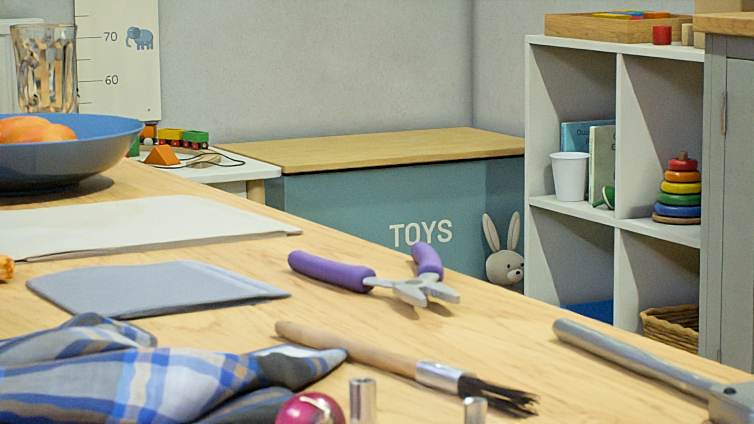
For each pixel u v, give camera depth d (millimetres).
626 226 3427
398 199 4024
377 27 4412
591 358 871
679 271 3535
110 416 710
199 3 4189
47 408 705
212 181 3555
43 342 769
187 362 740
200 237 1183
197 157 3806
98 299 992
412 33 4459
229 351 893
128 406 715
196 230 1209
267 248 1170
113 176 1507
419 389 817
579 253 3822
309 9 4321
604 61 3780
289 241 1195
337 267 1039
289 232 1217
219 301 989
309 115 4361
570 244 3808
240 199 1376
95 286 1020
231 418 733
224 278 1050
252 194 3635
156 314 971
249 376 761
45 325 954
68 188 1430
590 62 3765
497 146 4138
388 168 4000
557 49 3722
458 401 797
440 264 1041
